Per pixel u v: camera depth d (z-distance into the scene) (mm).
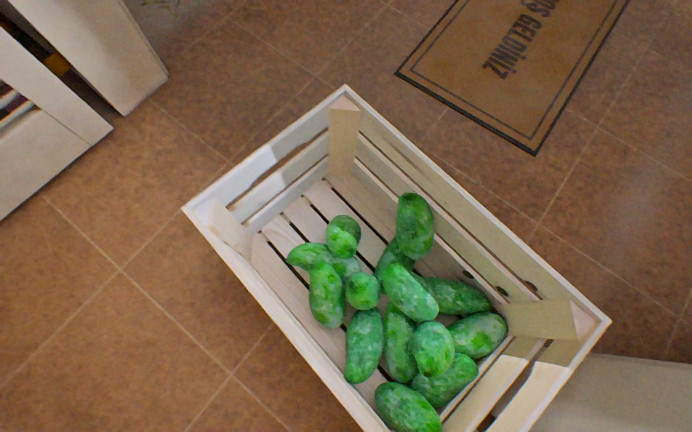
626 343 661
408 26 924
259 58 880
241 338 654
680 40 921
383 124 501
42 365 633
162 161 777
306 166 635
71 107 681
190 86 847
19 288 679
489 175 778
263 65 872
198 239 718
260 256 689
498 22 924
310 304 597
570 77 865
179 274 693
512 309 565
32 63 580
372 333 574
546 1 952
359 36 909
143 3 937
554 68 874
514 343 542
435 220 583
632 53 904
